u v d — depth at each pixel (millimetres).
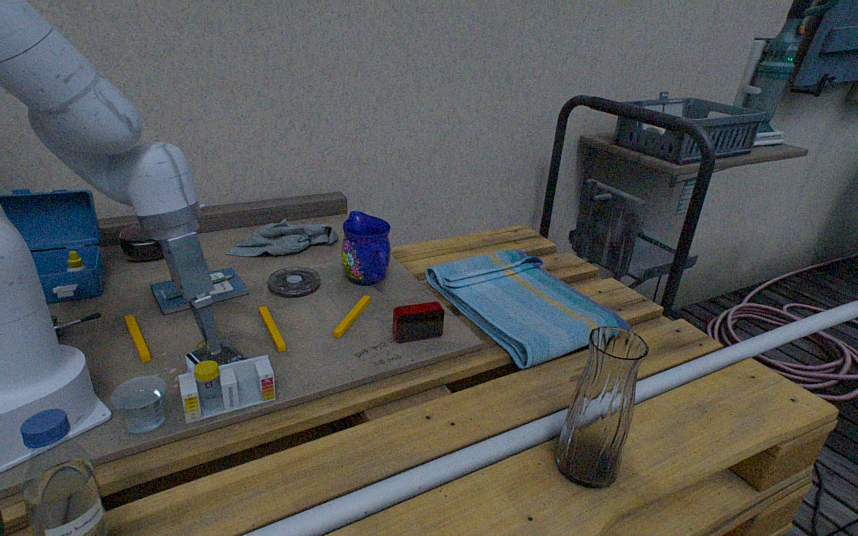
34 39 554
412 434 759
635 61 1789
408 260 1242
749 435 801
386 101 1419
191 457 706
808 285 2852
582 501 677
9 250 605
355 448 731
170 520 620
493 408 817
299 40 1251
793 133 2432
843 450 1805
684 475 729
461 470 706
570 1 1567
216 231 1285
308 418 776
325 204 1397
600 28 1661
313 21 1249
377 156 1473
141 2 1079
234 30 1178
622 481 709
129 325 904
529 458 734
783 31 1694
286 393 797
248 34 1195
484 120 1595
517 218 1829
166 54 1135
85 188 1167
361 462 710
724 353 969
